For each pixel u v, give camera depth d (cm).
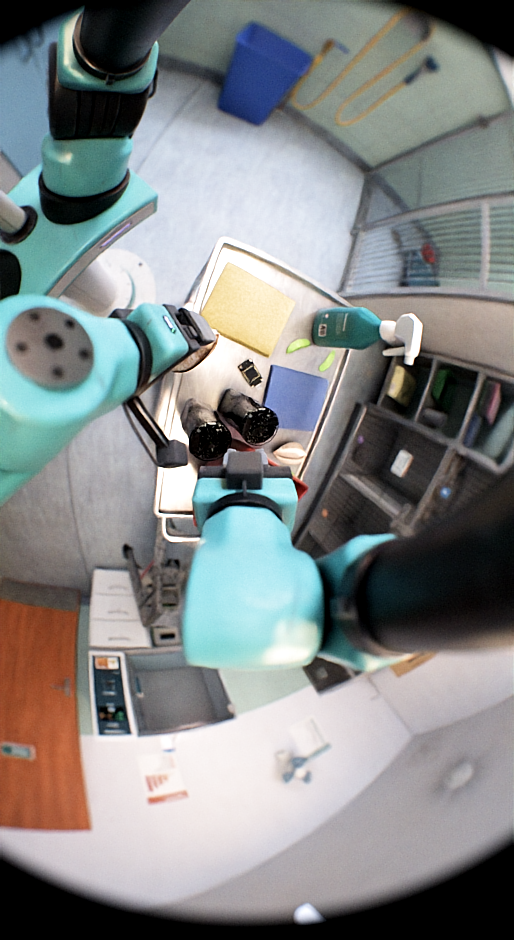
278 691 132.4
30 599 118.4
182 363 24.4
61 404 7.6
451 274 119.0
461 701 53.7
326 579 11.6
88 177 11.9
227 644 8.2
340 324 40.4
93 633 99.6
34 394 6.4
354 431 166.0
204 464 55.5
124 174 16.0
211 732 85.5
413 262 112.3
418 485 166.2
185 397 46.5
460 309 59.2
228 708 81.7
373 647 6.1
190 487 57.0
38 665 73.5
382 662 6.4
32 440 7.1
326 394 59.5
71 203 14.8
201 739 77.8
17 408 5.7
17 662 63.9
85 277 41.1
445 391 139.5
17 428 6.1
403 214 62.8
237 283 37.8
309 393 55.8
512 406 90.2
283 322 44.9
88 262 28.4
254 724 98.0
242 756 67.9
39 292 23.7
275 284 41.3
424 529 6.5
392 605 5.6
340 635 8.4
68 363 7.8
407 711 87.8
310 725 97.7
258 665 8.5
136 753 51.6
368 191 85.1
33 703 45.0
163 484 53.7
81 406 8.6
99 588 134.4
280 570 11.3
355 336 37.7
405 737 65.6
